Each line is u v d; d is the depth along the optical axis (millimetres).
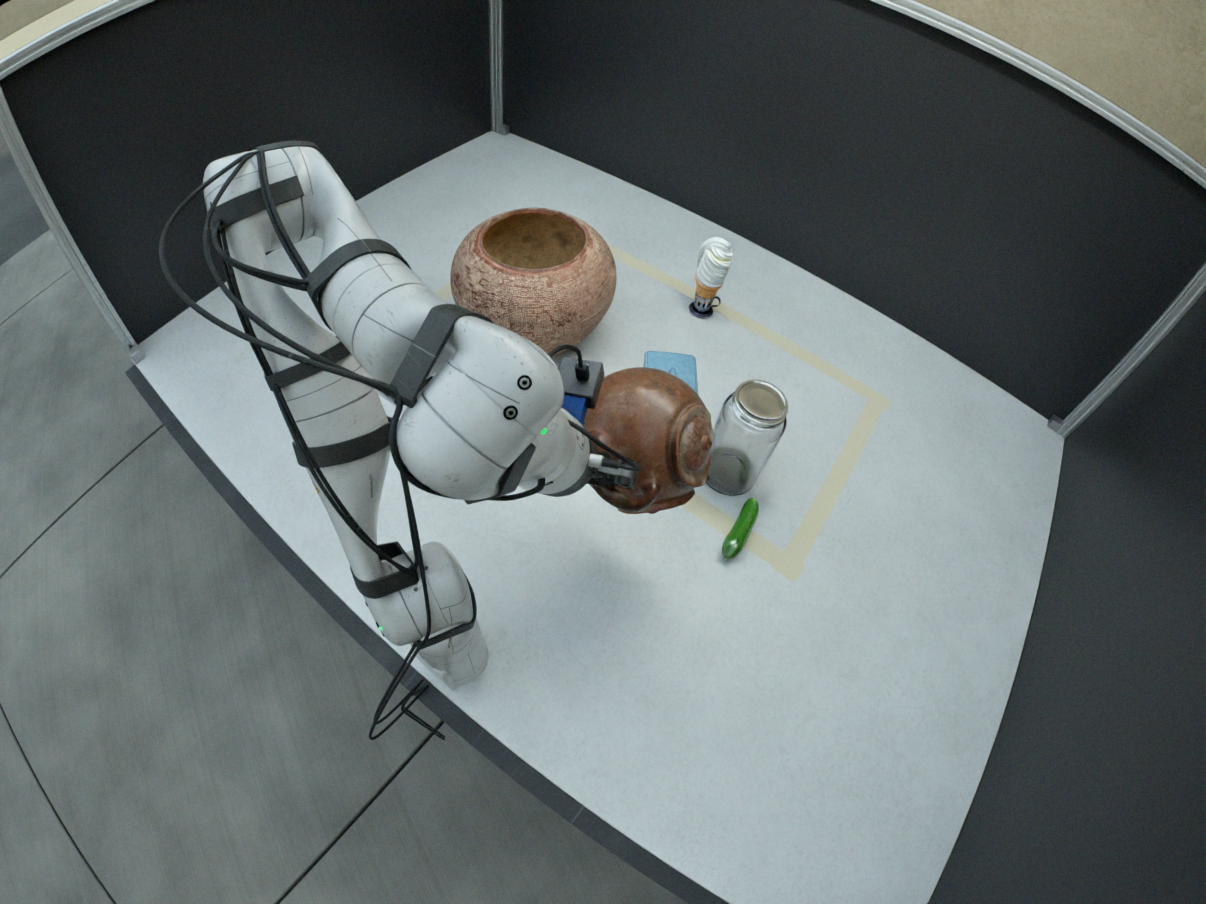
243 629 1478
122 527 1590
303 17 1009
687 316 1303
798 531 1017
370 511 531
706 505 1031
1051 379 1186
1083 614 780
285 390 469
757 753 794
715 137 1352
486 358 317
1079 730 620
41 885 910
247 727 1327
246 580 1562
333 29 1088
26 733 1153
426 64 1372
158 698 1319
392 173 1519
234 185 393
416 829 1250
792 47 1081
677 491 704
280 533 917
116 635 1393
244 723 1331
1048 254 1021
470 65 1497
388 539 936
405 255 1346
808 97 1141
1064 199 928
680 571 956
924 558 1005
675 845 711
